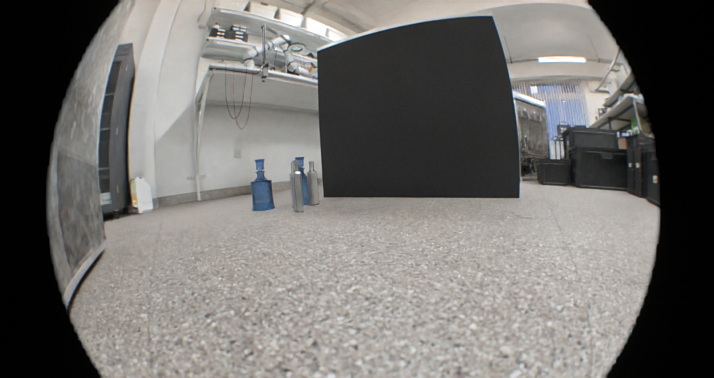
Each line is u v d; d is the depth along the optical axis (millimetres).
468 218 601
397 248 417
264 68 1392
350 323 206
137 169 1238
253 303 241
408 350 160
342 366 147
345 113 1224
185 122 1621
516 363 113
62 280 80
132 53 830
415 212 746
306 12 2222
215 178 1904
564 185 1277
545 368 93
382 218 689
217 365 133
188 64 1521
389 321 204
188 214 986
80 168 211
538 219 499
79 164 205
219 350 152
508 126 848
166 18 1089
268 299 252
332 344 175
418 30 947
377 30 1045
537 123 1841
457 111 951
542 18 2129
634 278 108
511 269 268
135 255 364
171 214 1017
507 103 828
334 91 1233
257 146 2208
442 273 296
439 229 520
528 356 114
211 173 1870
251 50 1516
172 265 336
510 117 835
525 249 326
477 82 876
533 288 207
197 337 163
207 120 1781
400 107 1077
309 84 1757
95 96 240
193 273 312
